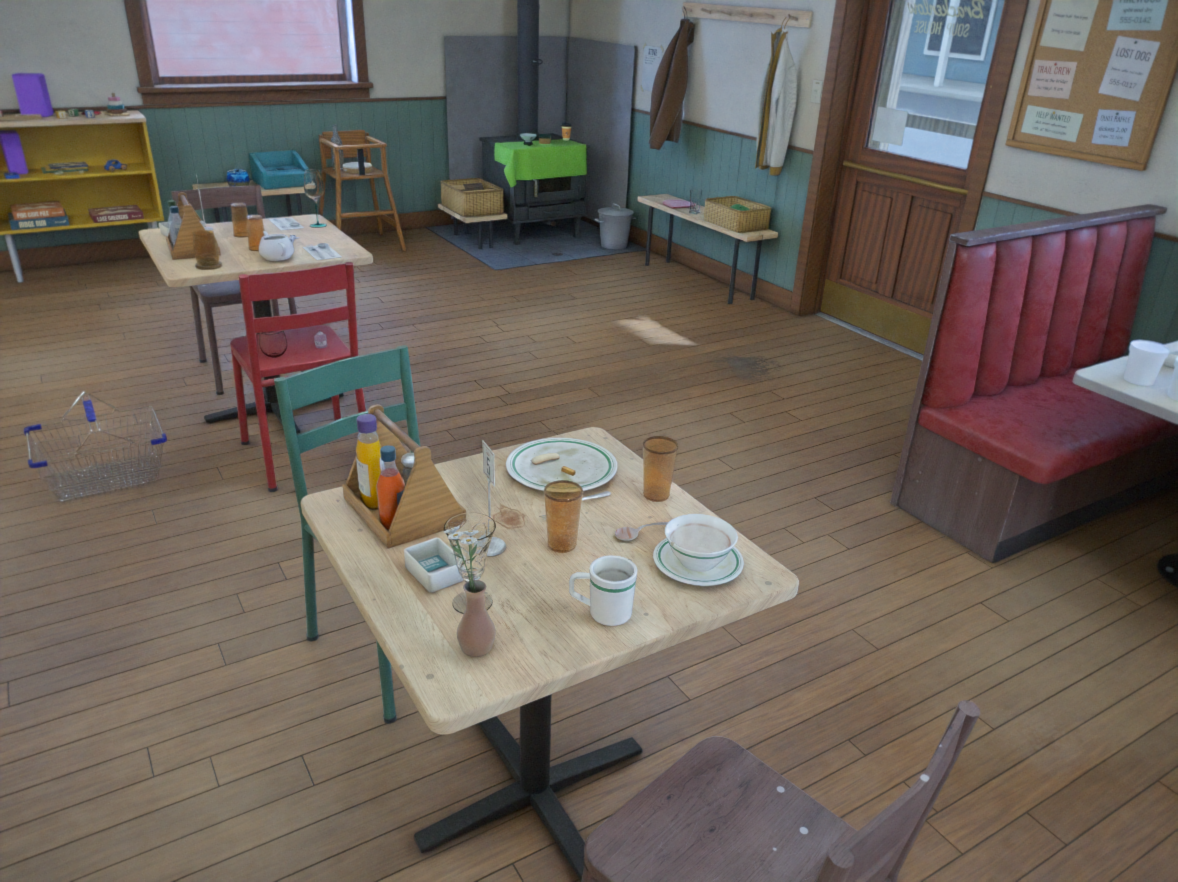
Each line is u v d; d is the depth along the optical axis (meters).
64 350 4.482
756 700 2.473
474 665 1.465
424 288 5.567
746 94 5.353
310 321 3.168
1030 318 3.244
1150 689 2.572
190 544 3.033
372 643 2.625
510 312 5.233
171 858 1.971
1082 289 3.335
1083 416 3.125
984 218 4.181
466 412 4.022
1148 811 2.185
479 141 6.797
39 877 1.919
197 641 2.602
